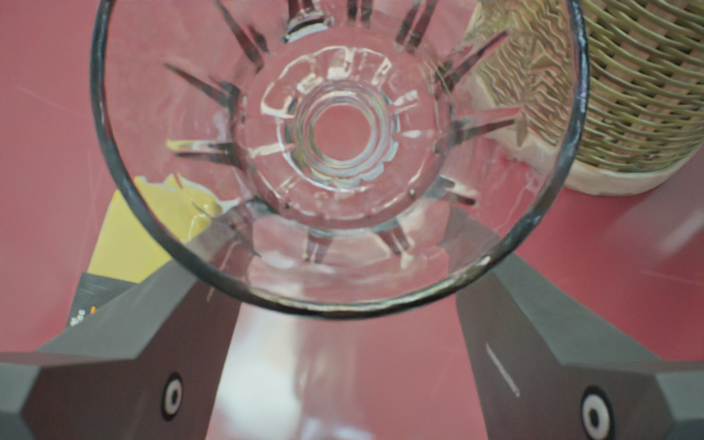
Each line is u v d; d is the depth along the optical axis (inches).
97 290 9.67
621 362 2.85
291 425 10.33
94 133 12.46
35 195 11.81
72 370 2.29
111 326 3.15
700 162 13.02
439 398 10.65
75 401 2.32
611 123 10.22
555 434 3.00
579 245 11.98
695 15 7.34
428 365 10.88
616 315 11.42
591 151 11.15
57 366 2.18
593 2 8.33
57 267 11.22
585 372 2.65
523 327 3.40
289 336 10.96
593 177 11.76
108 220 10.22
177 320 3.42
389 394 10.64
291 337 10.96
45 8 13.90
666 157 10.96
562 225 12.14
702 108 9.27
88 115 12.64
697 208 12.51
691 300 11.62
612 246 12.02
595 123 10.34
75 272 11.20
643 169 11.39
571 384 2.80
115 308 3.33
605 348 3.03
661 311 11.50
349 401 10.56
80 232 11.54
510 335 3.61
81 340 3.01
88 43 13.45
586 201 12.40
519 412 3.51
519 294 3.59
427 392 10.68
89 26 13.67
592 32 8.82
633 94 9.33
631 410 2.26
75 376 2.32
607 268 11.81
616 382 2.37
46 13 13.83
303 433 10.29
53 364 2.18
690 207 12.51
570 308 3.43
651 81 8.88
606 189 12.11
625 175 11.50
